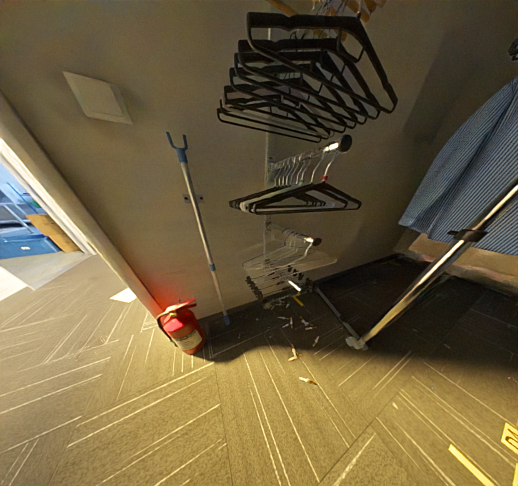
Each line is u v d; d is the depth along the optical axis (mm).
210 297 801
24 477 406
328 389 593
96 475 409
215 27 326
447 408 540
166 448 453
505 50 753
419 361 694
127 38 288
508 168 444
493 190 475
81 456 439
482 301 1094
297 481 401
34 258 1826
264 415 522
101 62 290
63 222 1699
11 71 258
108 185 389
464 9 546
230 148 463
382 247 1533
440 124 850
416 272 1510
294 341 789
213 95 383
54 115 299
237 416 520
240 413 527
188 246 582
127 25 281
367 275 1451
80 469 418
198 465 425
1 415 521
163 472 414
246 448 454
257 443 463
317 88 478
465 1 532
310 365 677
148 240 506
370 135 674
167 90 345
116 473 412
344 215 927
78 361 691
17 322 903
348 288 1245
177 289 674
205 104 385
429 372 651
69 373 644
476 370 659
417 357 712
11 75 260
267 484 397
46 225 1790
